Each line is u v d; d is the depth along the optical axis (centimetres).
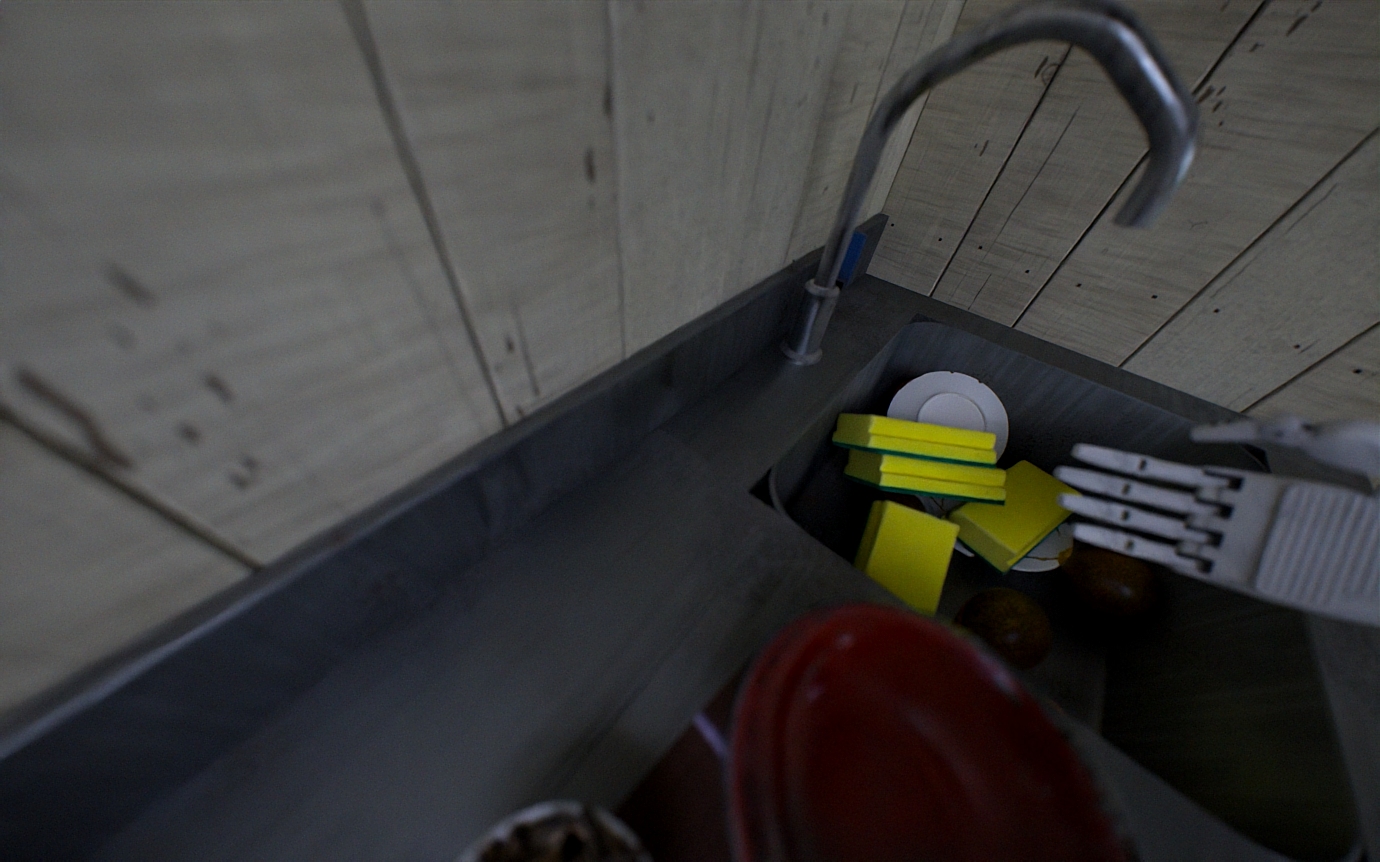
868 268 66.8
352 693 23.4
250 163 12.7
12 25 9.0
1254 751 28.2
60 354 11.8
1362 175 35.7
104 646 16.3
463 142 16.6
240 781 20.5
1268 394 46.2
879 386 63.7
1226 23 36.2
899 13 36.5
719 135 27.4
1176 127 23.5
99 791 17.4
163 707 17.6
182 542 16.5
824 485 57.1
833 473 58.7
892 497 46.6
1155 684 37.1
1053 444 55.8
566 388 29.0
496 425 25.9
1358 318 39.6
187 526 16.5
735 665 25.5
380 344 18.2
